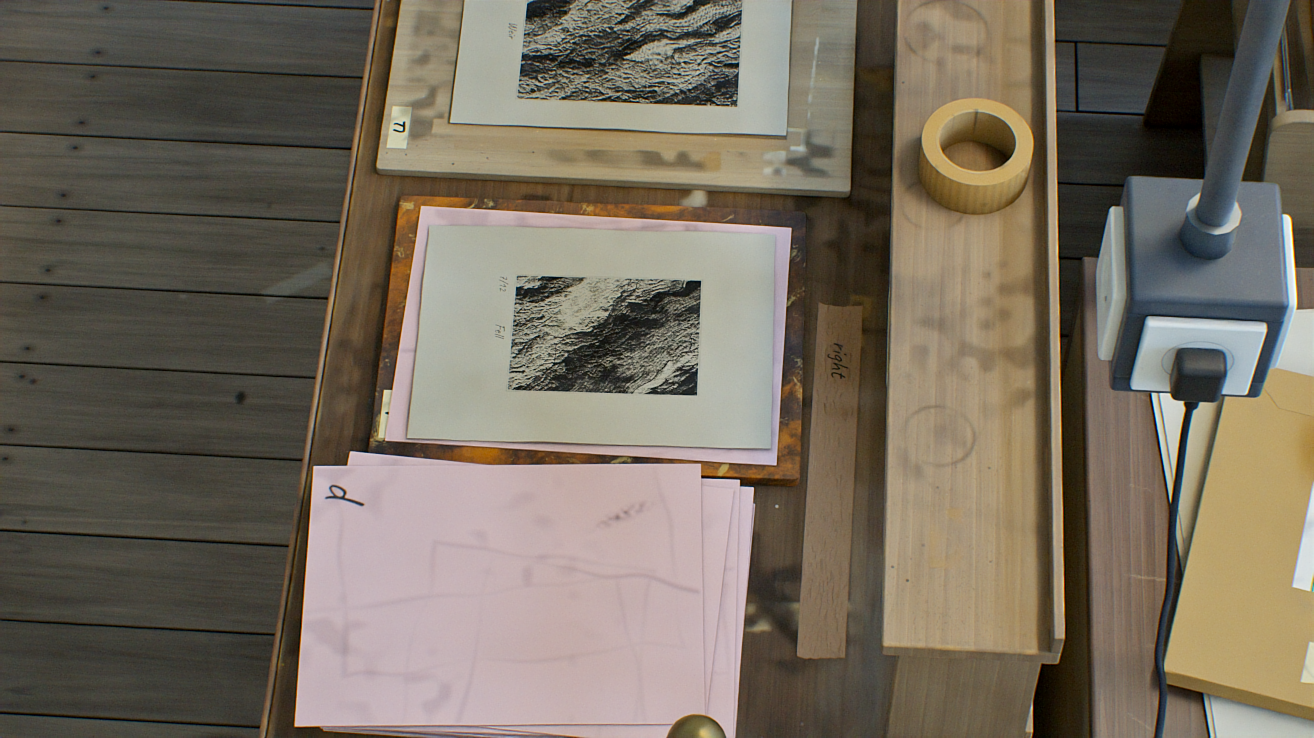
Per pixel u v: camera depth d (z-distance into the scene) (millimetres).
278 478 4029
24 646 3880
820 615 2877
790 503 2952
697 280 3087
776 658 2851
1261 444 2950
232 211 4293
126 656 3871
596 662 2811
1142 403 3019
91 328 4174
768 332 3046
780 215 3141
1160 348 2002
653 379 3016
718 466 2959
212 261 4241
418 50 3279
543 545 2885
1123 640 2861
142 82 4434
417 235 3125
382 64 3283
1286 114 3140
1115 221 2028
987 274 2781
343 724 2774
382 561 2876
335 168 4338
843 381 3035
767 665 2846
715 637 2828
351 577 2866
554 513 2906
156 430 4074
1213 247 1975
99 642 3883
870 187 3181
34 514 3997
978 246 2800
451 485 2926
